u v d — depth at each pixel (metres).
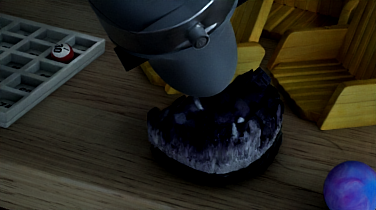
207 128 0.564
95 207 0.570
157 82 0.688
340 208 0.533
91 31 0.770
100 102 0.660
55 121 0.631
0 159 0.584
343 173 0.533
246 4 0.698
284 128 0.644
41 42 0.716
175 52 0.459
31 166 0.578
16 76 0.662
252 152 0.569
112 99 0.665
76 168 0.580
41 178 0.575
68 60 0.692
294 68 0.716
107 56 0.729
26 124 0.625
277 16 0.806
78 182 0.567
